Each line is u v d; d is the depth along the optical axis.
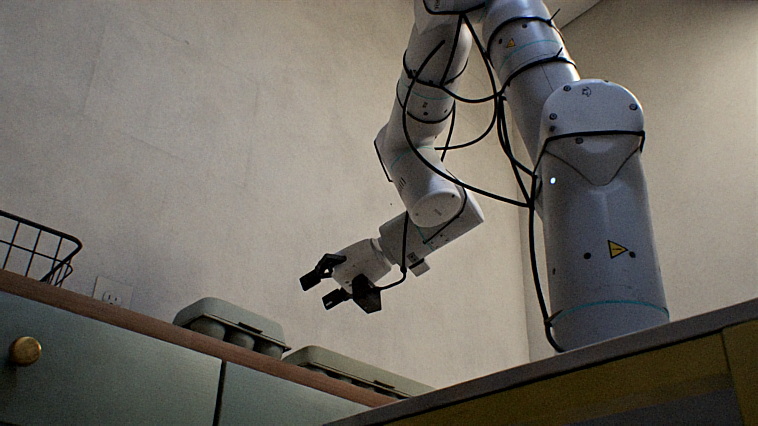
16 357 0.917
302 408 1.174
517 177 1.183
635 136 0.990
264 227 1.866
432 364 2.049
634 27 2.477
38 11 1.703
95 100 1.706
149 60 1.840
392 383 1.379
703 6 2.305
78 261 1.542
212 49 1.979
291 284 1.852
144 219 1.669
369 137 2.235
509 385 0.731
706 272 1.988
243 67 2.024
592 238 0.931
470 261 2.312
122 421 0.997
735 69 2.144
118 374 1.016
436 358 2.067
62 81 1.673
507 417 0.719
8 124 1.561
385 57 2.427
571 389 0.687
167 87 1.843
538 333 2.319
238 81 1.994
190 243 1.718
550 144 1.012
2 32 1.631
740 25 2.185
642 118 1.002
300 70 2.158
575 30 2.677
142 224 1.661
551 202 0.994
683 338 0.639
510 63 1.199
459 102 2.592
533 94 1.153
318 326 1.856
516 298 2.384
